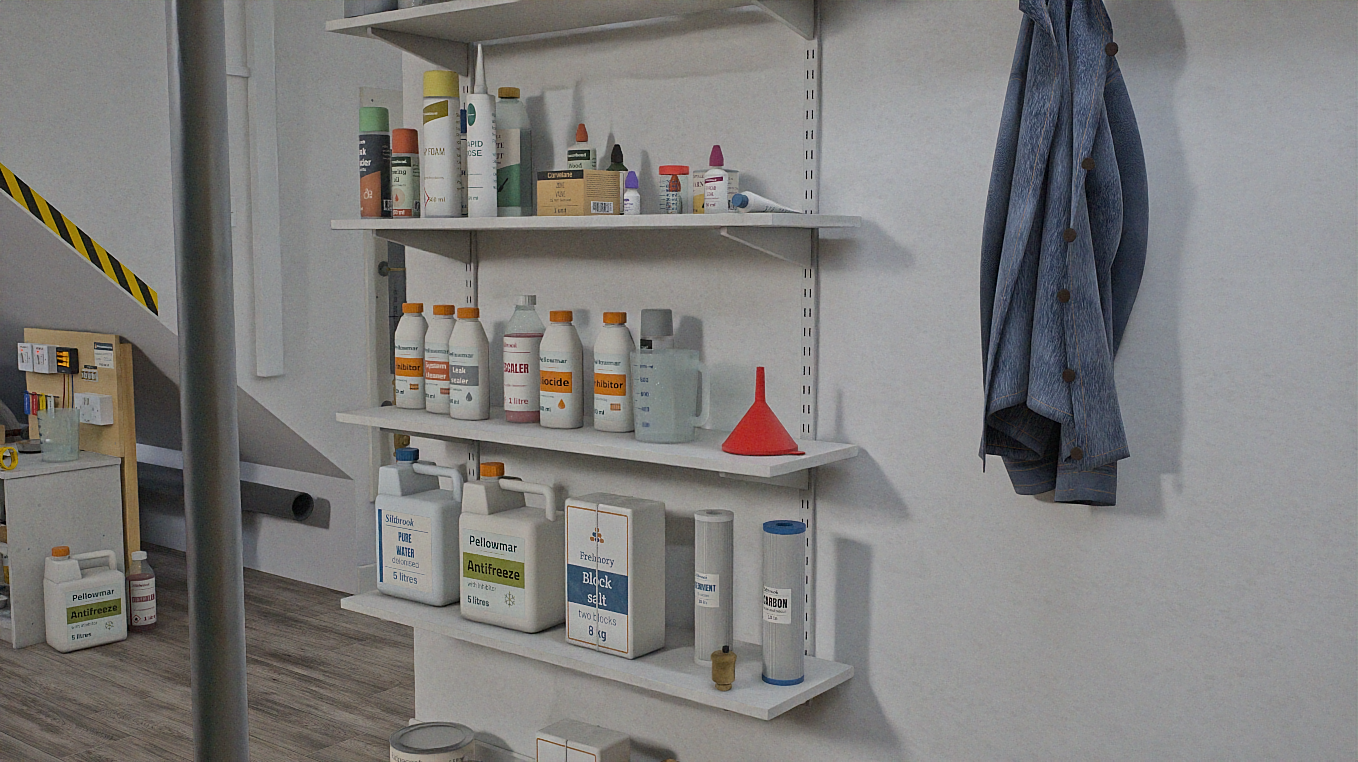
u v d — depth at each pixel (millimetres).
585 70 2413
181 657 3586
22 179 3291
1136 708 1882
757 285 2220
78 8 3376
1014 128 1751
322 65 3984
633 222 2026
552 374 2284
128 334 3830
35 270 3671
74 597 3614
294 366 3974
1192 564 1817
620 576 2171
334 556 4282
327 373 4073
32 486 3665
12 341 4426
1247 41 1718
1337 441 1692
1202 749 1830
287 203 3917
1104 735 1914
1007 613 1991
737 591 2299
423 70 2676
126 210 3515
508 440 2231
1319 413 1702
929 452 2049
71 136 3383
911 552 2083
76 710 3177
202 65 583
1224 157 1748
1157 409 1829
